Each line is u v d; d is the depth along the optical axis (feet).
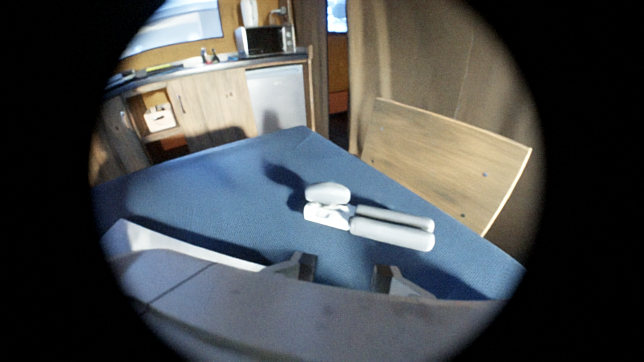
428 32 3.312
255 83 5.443
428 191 1.514
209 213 1.111
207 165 1.565
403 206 1.086
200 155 1.703
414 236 0.802
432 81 3.630
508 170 1.037
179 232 0.994
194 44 5.831
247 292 0.228
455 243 0.863
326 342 0.169
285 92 6.018
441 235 0.909
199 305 0.192
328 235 0.956
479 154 1.168
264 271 0.324
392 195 1.165
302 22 6.447
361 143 5.622
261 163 1.553
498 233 3.321
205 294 0.211
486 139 1.119
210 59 6.029
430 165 1.470
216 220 1.064
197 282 0.230
